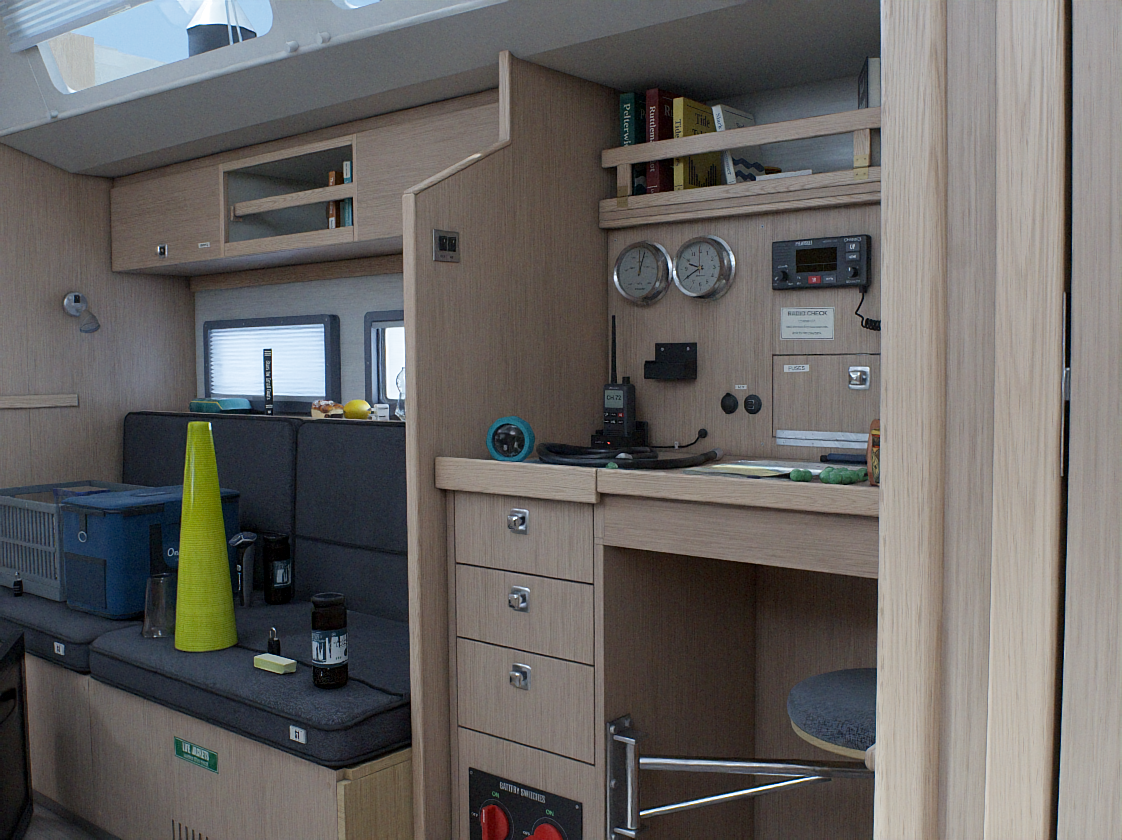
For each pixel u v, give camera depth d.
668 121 2.152
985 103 0.482
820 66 2.048
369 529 2.488
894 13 0.501
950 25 0.490
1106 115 0.445
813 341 1.926
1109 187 0.446
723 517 1.519
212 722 1.957
